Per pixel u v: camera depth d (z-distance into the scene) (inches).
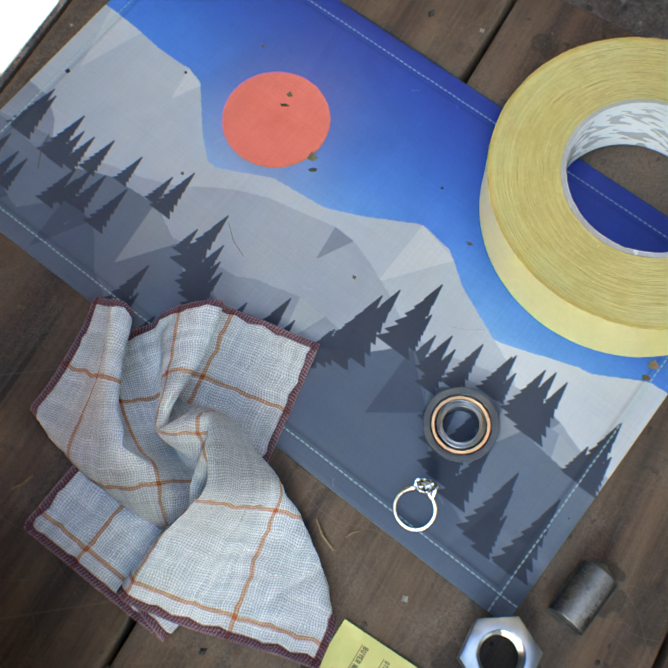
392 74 22.82
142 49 23.04
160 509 19.12
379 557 19.55
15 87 22.80
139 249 21.50
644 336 19.66
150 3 23.43
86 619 19.19
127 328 19.83
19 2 63.07
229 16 23.31
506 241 19.88
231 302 21.12
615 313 19.41
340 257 21.43
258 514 19.26
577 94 20.91
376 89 22.70
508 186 20.25
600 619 19.18
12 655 18.99
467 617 19.20
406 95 22.65
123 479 19.18
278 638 18.81
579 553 19.56
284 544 19.47
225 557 19.10
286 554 19.42
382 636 19.09
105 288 21.23
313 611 18.89
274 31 23.18
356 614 19.22
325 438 20.21
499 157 20.46
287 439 20.21
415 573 19.45
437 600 19.30
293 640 18.70
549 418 20.33
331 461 20.07
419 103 22.59
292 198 21.86
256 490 19.01
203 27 23.22
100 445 19.29
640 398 20.45
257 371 20.56
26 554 19.57
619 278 19.63
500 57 23.04
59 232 21.63
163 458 19.68
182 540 18.73
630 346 20.20
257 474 19.16
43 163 22.14
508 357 20.73
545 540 19.57
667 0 62.99
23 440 20.27
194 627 19.05
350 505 19.86
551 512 19.74
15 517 19.79
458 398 20.20
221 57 22.97
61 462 20.13
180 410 19.92
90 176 22.04
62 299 21.21
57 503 19.82
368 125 22.42
